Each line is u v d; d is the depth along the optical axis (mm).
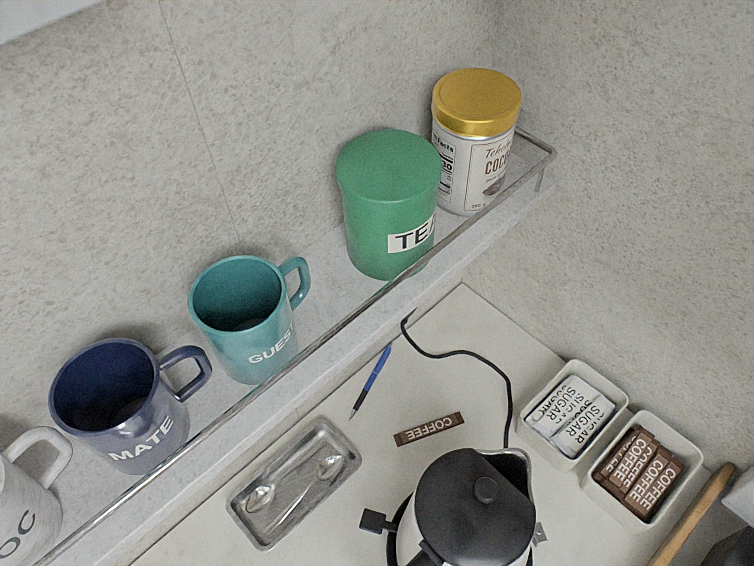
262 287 531
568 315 843
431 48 580
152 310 520
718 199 562
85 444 430
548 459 810
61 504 477
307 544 769
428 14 547
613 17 534
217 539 776
